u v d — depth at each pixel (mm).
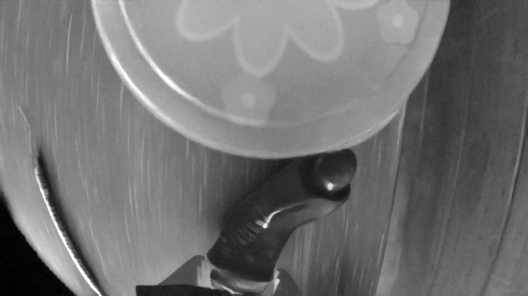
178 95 106
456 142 571
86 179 144
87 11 160
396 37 135
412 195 656
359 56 129
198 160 172
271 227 153
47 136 137
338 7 129
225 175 176
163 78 105
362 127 126
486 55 549
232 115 111
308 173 166
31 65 140
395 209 691
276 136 115
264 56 118
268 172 185
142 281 140
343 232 193
